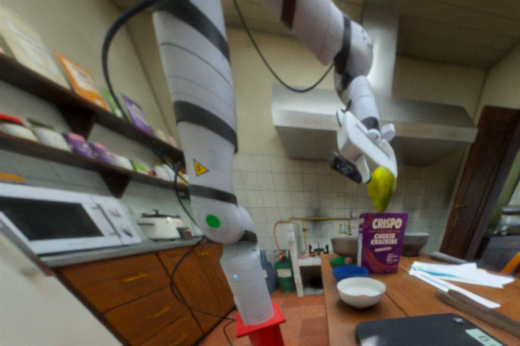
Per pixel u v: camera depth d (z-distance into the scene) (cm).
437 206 242.8
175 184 31.2
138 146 132.1
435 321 26.5
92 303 69.4
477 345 21.2
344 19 29.5
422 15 132.1
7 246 44.6
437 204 241.4
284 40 146.3
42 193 63.2
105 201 81.9
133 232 90.8
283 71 155.0
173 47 20.4
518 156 227.7
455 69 174.0
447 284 47.0
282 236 226.8
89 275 69.1
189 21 19.9
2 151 73.6
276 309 52.4
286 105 124.5
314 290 215.0
